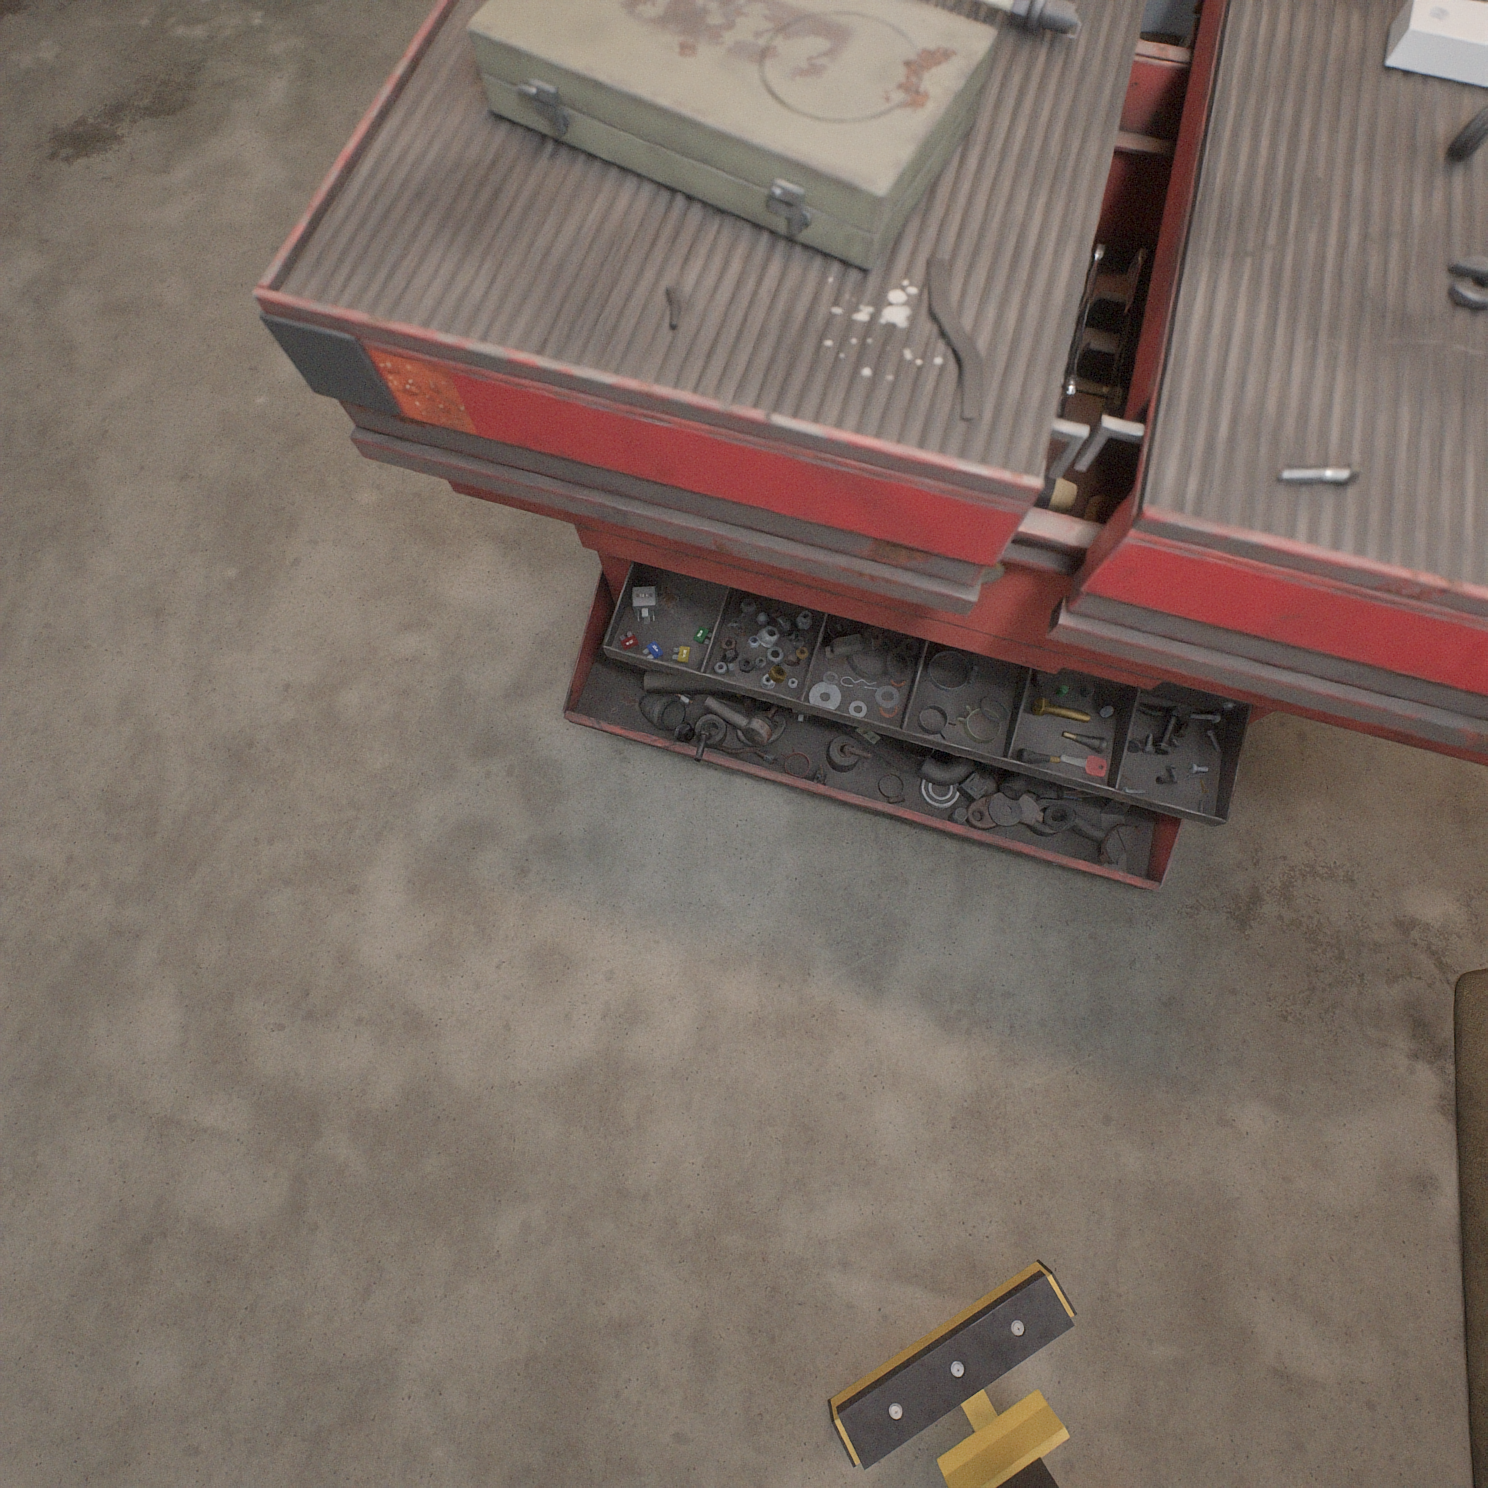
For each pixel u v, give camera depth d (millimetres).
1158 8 638
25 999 1085
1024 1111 1031
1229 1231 987
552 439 432
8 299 1470
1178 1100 1033
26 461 1358
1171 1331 955
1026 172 421
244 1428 934
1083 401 641
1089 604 432
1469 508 355
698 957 1094
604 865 1135
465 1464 921
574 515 598
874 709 854
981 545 405
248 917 1117
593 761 1183
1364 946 1091
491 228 412
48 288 1477
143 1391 946
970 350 377
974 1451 781
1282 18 456
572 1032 1066
